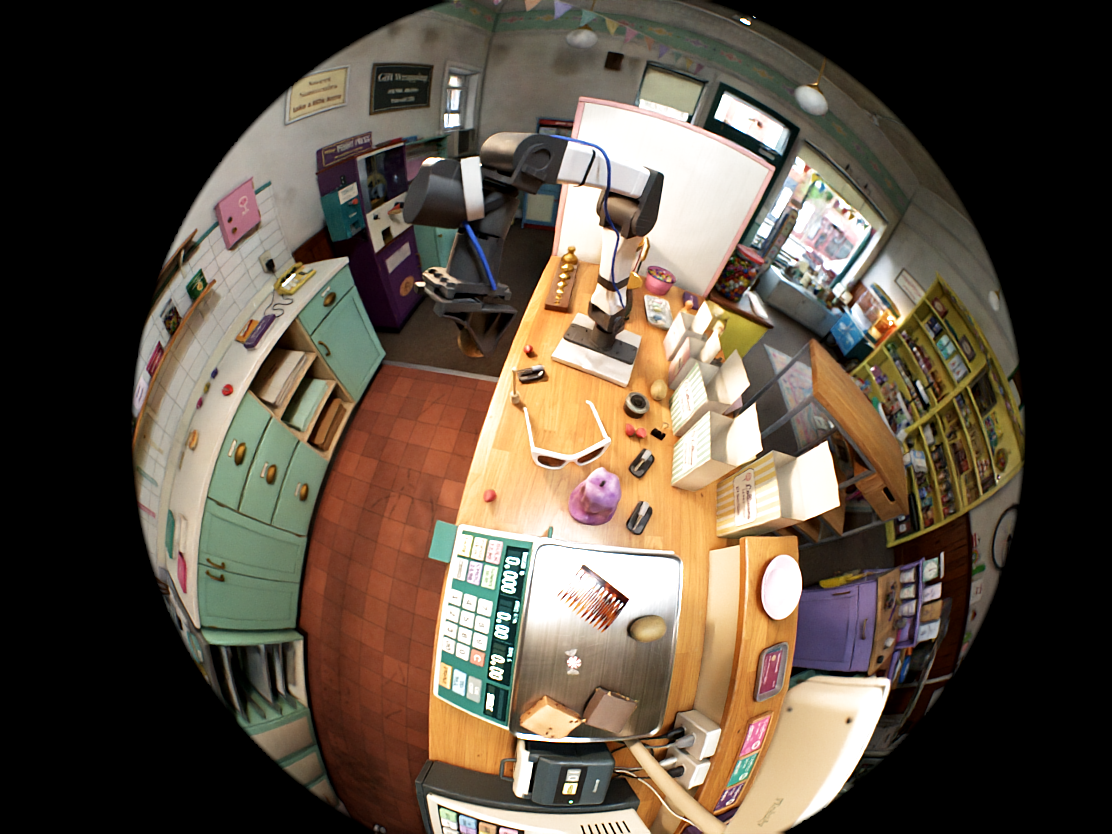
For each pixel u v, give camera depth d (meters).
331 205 0.667
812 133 0.948
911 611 0.431
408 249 1.485
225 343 0.470
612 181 0.268
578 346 0.702
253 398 0.549
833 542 1.576
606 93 1.429
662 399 0.689
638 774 0.240
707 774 0.168
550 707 0.238
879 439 0.806
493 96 1.425
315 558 0.968
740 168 0.518
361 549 1.088
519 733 0.223
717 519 0.554
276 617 0.532
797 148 1.298
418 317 1.907
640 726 0.247
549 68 1.095
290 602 0.679
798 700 0.073
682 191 0.666
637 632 0.300
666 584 0.372
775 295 3.071
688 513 0.554
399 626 0.955
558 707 0.245
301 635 0.661
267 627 0.434
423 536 1.213
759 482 0.447
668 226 0.802
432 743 0.226
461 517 0.473
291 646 0.560
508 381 0.633
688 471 0.512
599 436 0.606
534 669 0.284
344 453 1.301
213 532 0.281
